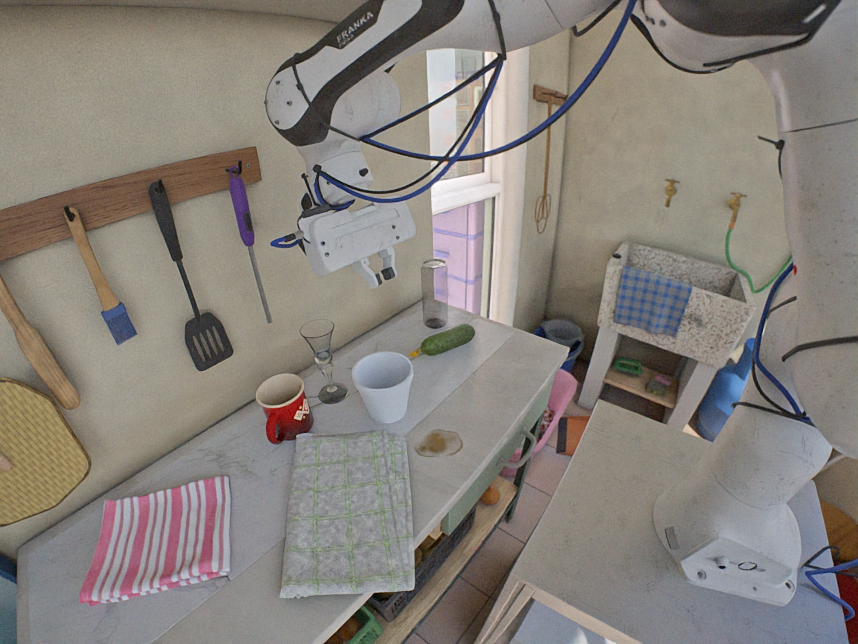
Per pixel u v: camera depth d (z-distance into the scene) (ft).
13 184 0.892
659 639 0.886
